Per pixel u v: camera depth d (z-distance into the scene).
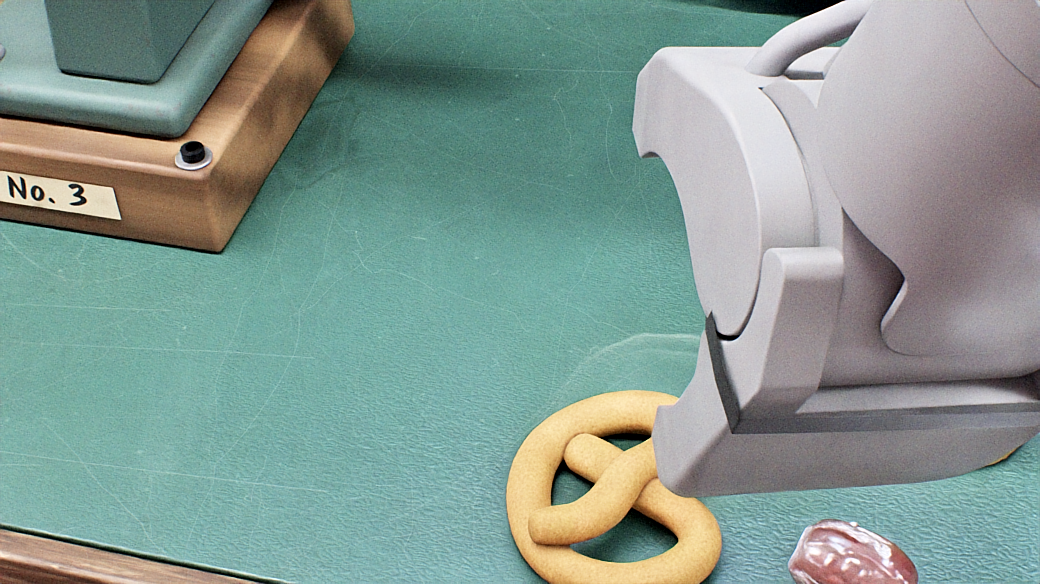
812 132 0.393
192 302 0.727
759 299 0.388
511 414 0.674
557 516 0.607
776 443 0.423
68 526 0.649
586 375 0.686
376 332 0.709
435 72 0.823
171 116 0.725
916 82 0.339
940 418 0.412
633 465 0.620
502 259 0.734
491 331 0.705
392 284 0.727
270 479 0.659
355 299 0.722
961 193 0.345
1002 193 0.340
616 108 0.797
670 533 0.631
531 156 0.778
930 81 0.335
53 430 0.682
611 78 0.812
